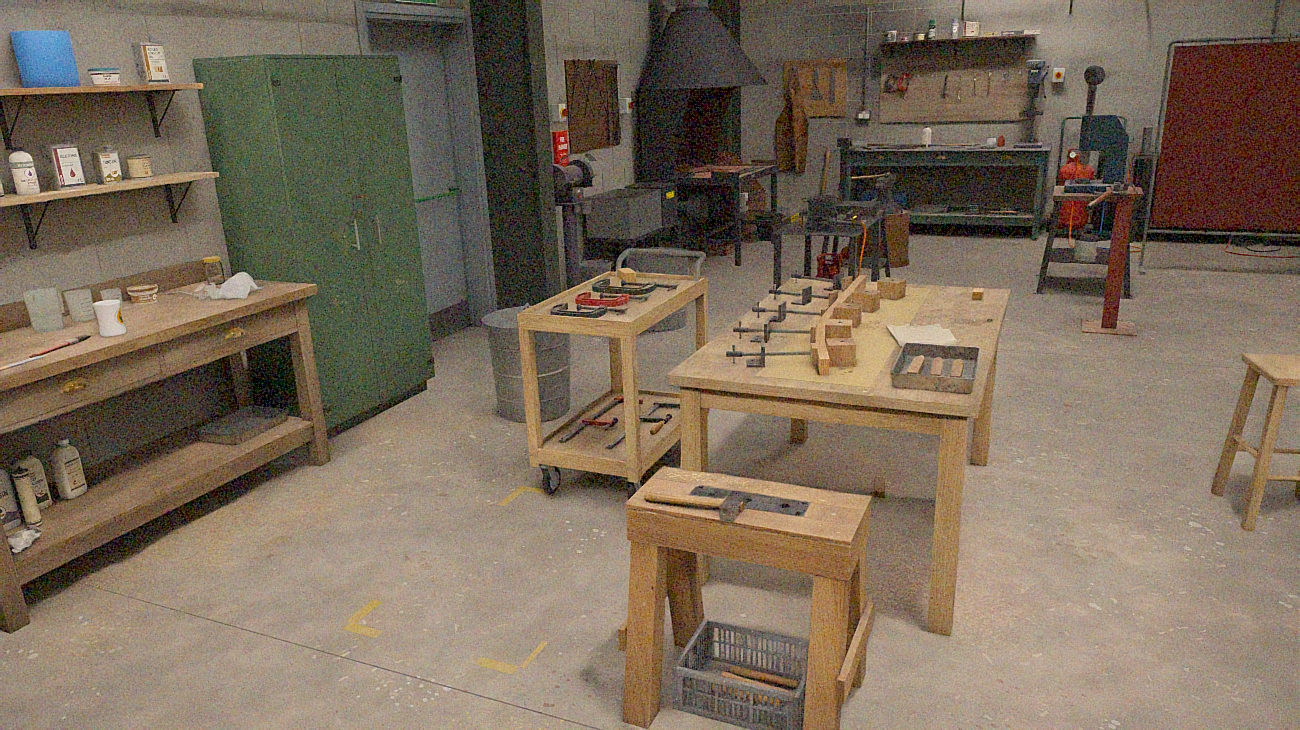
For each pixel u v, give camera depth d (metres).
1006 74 9.241
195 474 3.686
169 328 3.434
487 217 6.388
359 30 5.077
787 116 10.246
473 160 6.222
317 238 4.335
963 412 2.570
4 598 3.009
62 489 3.485
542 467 3.833
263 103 4.043
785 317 3.523
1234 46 6.884
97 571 3.419
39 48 3.357
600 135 7.813
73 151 3.537
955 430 2.625
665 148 8.302
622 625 2.484
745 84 8.333
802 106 10.149
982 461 4.011
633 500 2.425
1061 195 6.724
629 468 3.613
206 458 3.843
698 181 8.267
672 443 3.923
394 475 4.159
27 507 3.254
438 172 6.132
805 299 3.708
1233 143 7.082
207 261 4.127
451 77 6.098
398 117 4.779
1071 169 8.850
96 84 3.638
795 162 10.284
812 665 2.269
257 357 4.547
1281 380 3.208
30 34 3.336
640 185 8.130
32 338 3.356
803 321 3.477
